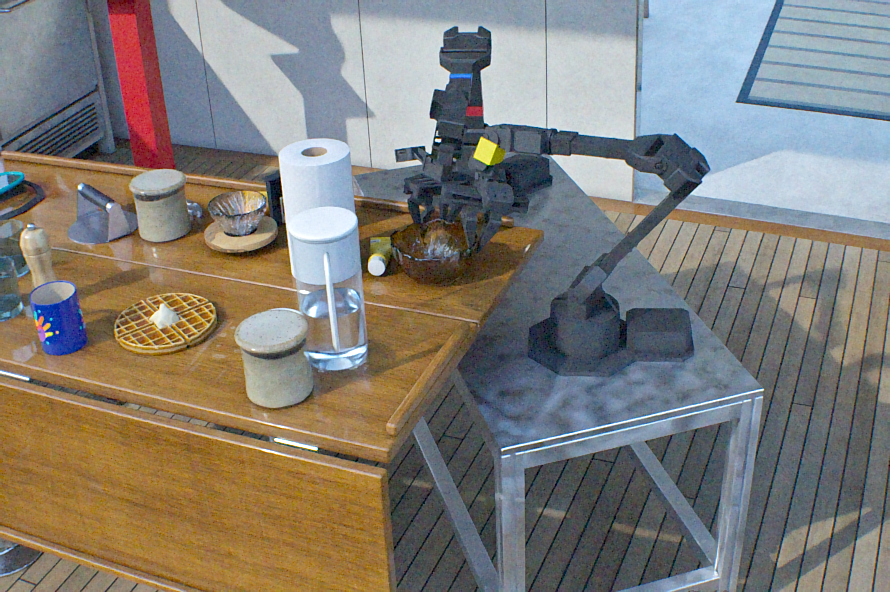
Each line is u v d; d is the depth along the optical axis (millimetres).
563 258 2399
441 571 2445
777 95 4689
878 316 3223
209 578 1915
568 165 3925
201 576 1921
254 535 1815
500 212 1927
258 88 4238
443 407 2951
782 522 2518
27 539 2052
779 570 2390
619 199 3917
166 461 1811
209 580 1917
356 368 1837
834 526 2494
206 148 4460
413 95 4011
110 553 1993
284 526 1777
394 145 4144
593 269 1995
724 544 2153
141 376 1841
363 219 2293
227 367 1854
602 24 3622
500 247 2169
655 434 1955
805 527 2498
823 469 2664
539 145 1905
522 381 2030
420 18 3850
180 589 1936
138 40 3601
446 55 2287
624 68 3671
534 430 1908
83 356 1898
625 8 3566
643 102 4672
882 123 4425
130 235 2274
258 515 1788
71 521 1993
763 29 5456
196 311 1983
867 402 2878
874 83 4791
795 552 2433
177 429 1766
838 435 2770
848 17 5594
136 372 1851
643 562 2438
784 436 2780
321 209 1781
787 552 2435
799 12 5671
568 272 2348
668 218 3787
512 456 1893
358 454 1682
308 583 1821
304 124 4243
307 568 1804
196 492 1819
